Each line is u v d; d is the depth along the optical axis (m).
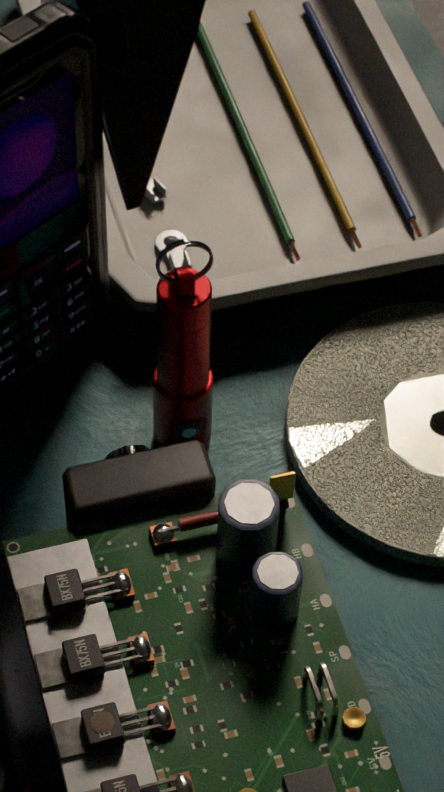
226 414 0.508
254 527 0.406
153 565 0.426
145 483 0.432
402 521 0.483
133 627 0.416
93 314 0.509
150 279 0.509
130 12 0.428
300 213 0.550
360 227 0.547
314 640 0.416
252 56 0.591
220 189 0.555
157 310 0.449
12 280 0.464
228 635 0.416
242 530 0.406
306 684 0.409
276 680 0.409
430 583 0.478
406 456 0.495
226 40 0.595
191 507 0.435
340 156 0.565
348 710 0.403
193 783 0.394
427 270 0.542
